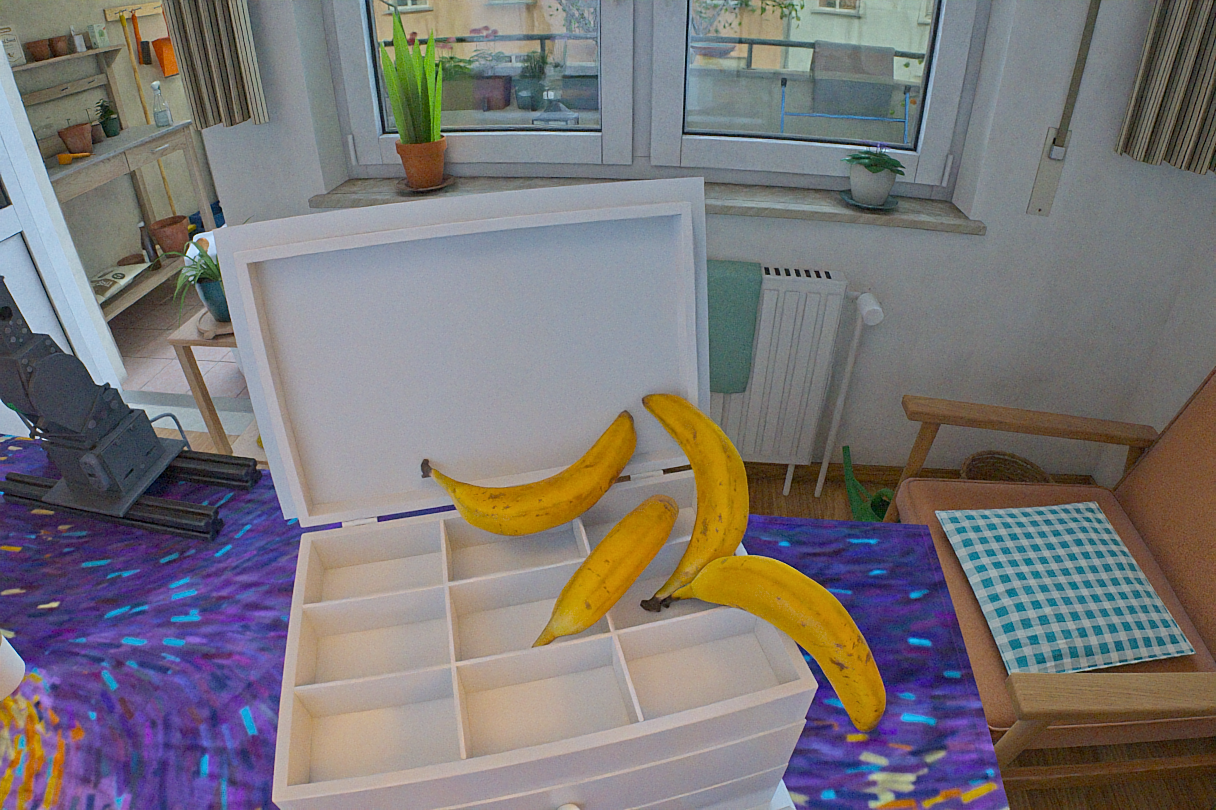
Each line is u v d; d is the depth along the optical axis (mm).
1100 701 722
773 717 354
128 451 665
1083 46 1158
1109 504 1241
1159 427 1527
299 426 433
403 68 1362
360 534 442
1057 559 1065
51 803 405
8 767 423
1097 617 957
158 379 2393
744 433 1744
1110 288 1486
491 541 478
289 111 1443
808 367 1606
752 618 406
